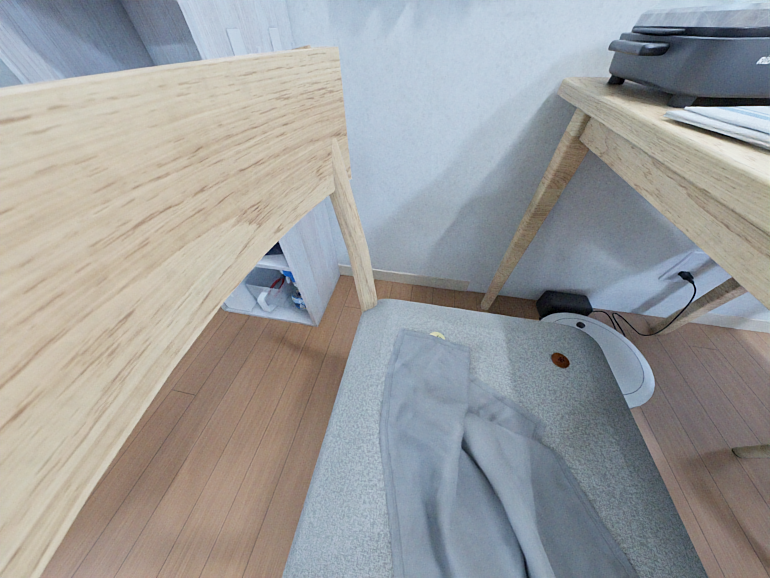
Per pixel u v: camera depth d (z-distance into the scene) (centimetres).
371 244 92.9
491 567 20.8
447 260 91.2
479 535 22.3
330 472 26.4
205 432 67.4
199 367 80.4
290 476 60.5
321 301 90.4
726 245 22.5
